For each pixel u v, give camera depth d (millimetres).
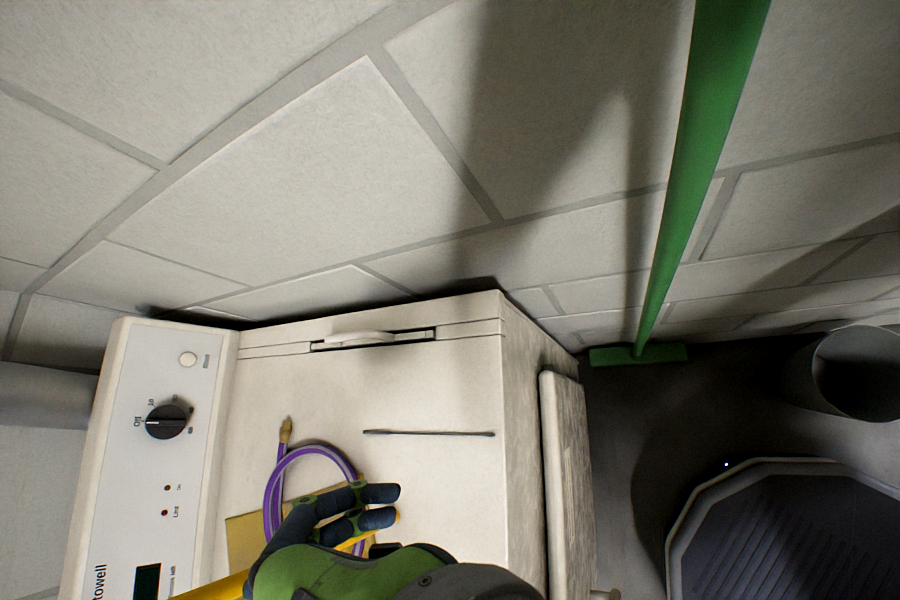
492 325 394
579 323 731
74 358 560
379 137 213
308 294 526
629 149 221
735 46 101
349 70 167
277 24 141
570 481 540
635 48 152
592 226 326
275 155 226
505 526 330
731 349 983
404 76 172
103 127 190
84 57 146
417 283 484
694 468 951
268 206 287
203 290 504
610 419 1097
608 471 1059
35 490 484
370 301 566
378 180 257
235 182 253
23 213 274
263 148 219
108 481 453
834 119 182
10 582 439
